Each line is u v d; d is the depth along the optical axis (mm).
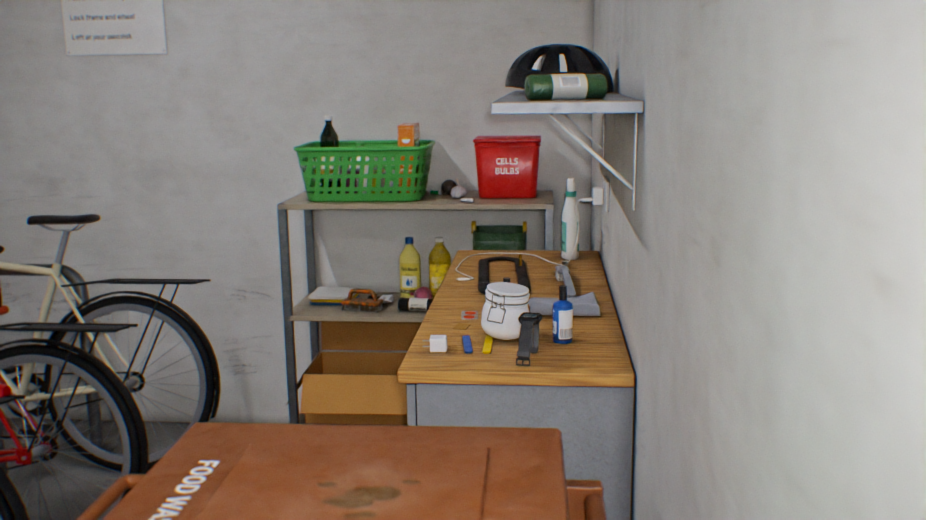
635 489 1721
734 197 835
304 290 3673
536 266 2662
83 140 3627
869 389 485
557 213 3508
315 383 3341
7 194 3707
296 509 1020
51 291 3362
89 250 3725
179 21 3490
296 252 3642
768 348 705
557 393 1732
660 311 1364
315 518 999
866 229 491
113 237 3703
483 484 1080
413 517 998
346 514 1007
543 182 3488
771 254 697
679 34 1186
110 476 3331
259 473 1114
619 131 2143
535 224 3525
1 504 2103
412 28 3412
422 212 3558
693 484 1054
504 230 3407
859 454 500
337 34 3443
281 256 3233
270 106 3526
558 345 1885
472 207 3129
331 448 1186
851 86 517
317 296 3423
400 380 1746
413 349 1872
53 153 3651
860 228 501
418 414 1768
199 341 3313
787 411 649
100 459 3372
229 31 3479
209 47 3500
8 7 3542
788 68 651
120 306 3338
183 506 1048
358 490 1065
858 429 502
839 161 537
